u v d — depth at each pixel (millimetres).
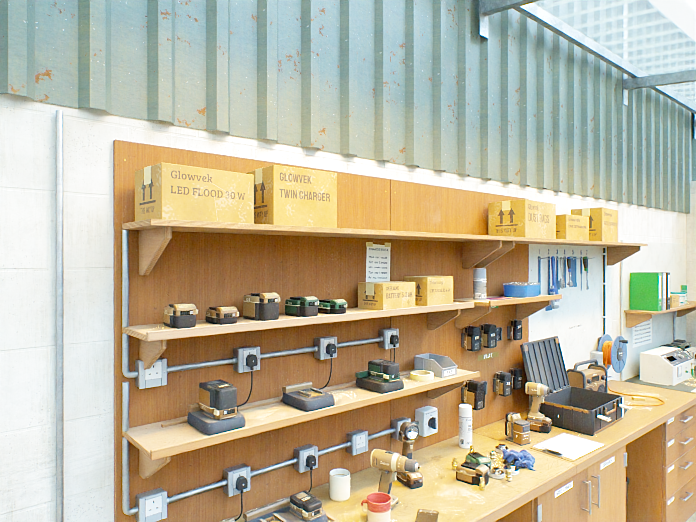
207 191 1505
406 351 2403
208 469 1756
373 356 2265
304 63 2028
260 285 1890
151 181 1460
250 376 1863
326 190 1792
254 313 1720
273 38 1909
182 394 1697
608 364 3688
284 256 1959
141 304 1610
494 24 2904
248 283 1858
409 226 2418
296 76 2015
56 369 1457
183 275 1699
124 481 1550
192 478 1719
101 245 1552
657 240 4563
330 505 1906
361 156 2240
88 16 1500
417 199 2454
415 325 2445
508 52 2939
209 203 1509
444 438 2586
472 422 2739
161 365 1603
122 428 1553
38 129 1445
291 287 1980
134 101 1612
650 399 3339
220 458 1786
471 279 2734
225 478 1776
